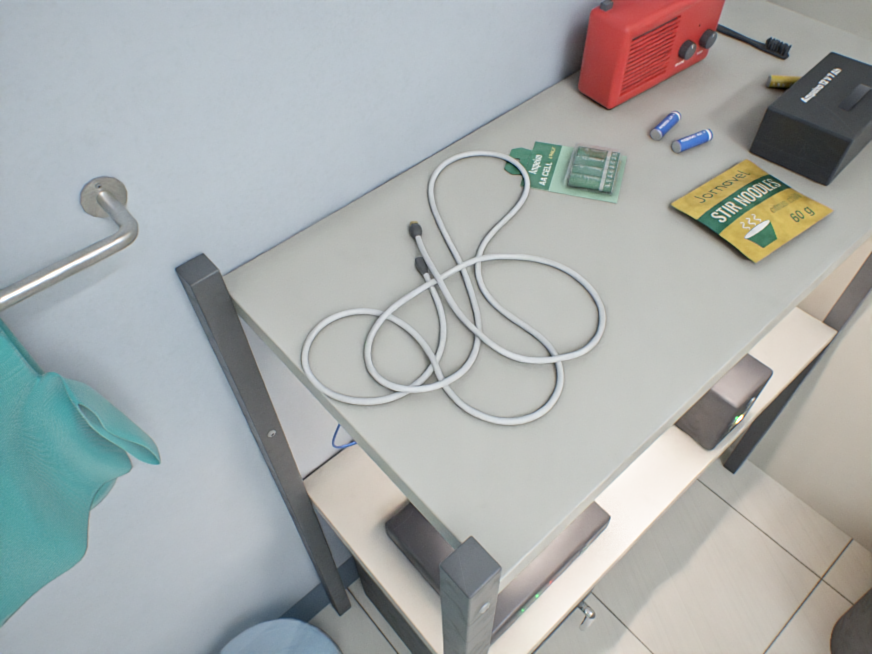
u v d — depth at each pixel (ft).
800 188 2.501
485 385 2.001
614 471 1.825
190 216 2.108
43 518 2.002
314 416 3.303
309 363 2.066
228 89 1.939
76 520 2.169
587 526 3.196
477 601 1.565
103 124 1.758
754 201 2.371
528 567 3.084
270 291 2.251
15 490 1.870
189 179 2.027
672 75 2.935
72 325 2.055
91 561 2.796
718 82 2.933
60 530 2.082
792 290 2.200
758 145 2.588
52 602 2.783
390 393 1.991
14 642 2.772
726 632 4.808
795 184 2.515
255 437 2.958
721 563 5.103
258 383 2.623
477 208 2.480
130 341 2.243
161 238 2.084
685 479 3.487
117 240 1.737
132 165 1.878
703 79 2.950
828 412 4.705
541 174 2.583
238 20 1.839
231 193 2.162
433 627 3.072
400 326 2.146
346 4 2.040
